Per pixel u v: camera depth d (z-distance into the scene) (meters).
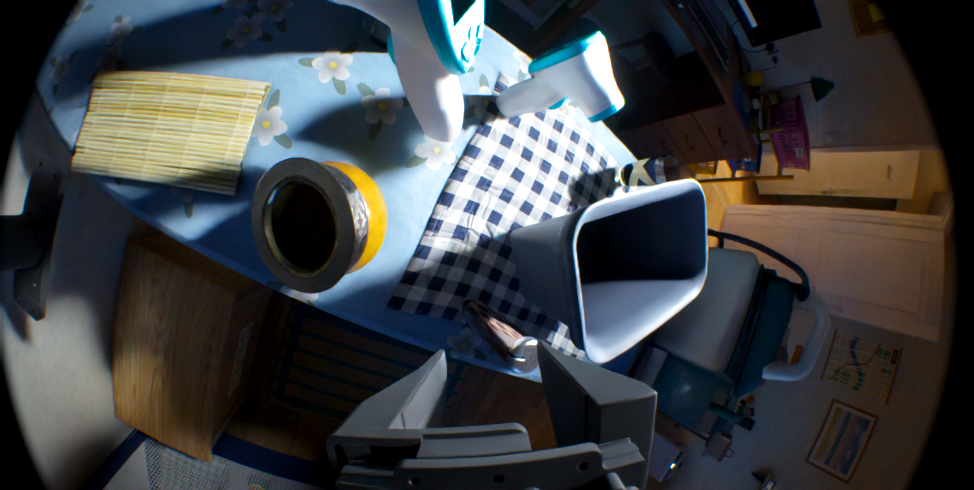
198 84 0.152
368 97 0.228
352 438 0.064
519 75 0.278
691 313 0.425
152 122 0.139
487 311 0.232
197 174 0.171
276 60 0.185
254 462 0.784
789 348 1.368
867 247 0.881
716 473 1.459
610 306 0.256
